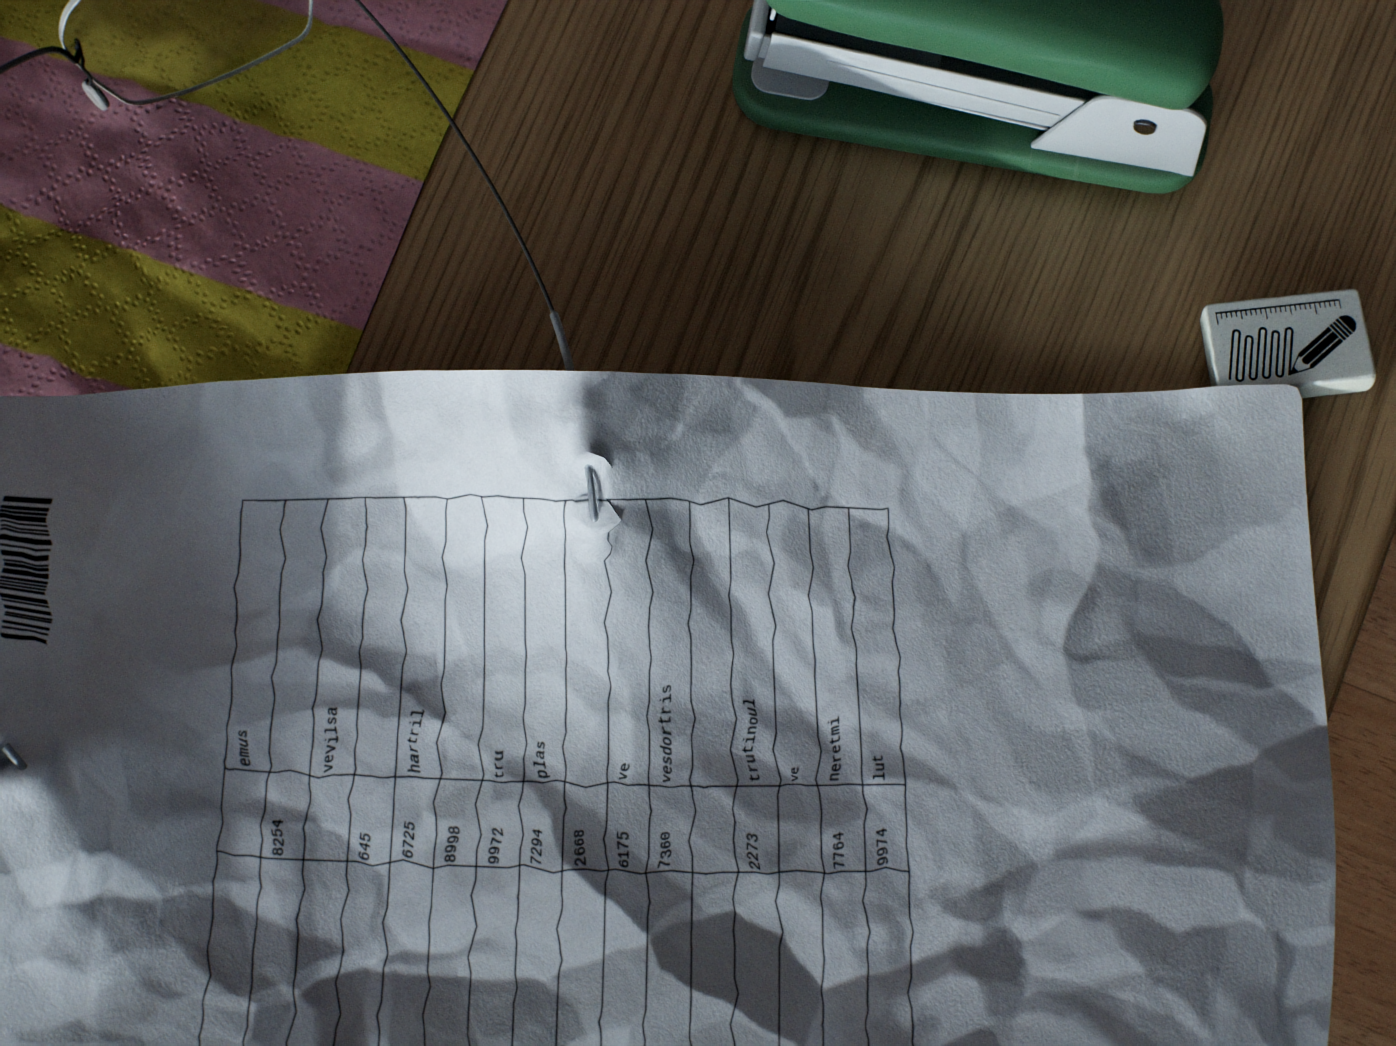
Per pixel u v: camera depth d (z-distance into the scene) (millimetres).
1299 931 711
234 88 772
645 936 706
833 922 707
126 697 706
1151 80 728
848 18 726
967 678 726
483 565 721
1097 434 743
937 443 739
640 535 715
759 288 757
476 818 714
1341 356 745
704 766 718
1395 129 772
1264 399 742
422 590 725
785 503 727
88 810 694
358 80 773
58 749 691
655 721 719
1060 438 743
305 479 732
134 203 762
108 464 734
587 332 753
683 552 718
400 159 766
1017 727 722
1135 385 750
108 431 738
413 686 724
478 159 767
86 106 770
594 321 754
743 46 769
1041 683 726
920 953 705
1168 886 711
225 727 717
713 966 704
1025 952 706
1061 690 725
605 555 714
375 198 763
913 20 723
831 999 702
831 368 751
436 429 723
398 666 725
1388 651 1523
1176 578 734
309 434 733
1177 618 731
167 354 749
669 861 711
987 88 747
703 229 762
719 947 705
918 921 708
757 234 762
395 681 724
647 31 779
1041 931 707
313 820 714
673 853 712
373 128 769
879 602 730
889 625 729
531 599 719
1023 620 730
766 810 715
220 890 707
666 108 772
